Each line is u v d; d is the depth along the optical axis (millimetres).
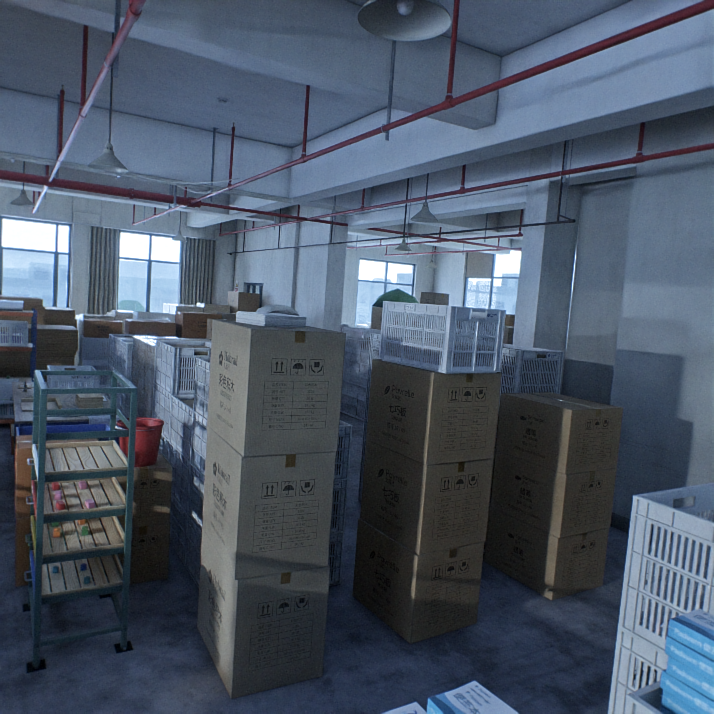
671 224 5034
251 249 12960
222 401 2989
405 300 10862
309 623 2922
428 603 3371
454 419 3321
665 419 5047
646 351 5208
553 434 3983
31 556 3297
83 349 8466
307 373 2768
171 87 6287
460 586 3494
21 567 3637
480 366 3365
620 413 4117
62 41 5284
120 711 2643
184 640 3211
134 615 3418
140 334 8851
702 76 3494
